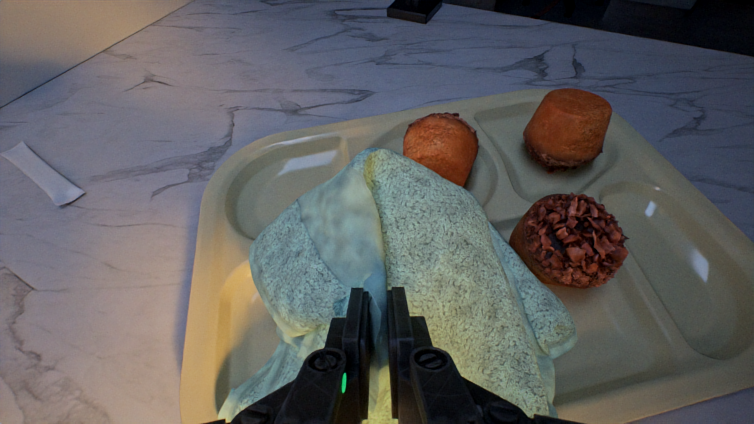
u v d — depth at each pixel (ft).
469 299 0.515
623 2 6.698
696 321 0.662
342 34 1.427
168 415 0.615
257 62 1.324
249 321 0.700
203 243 0.744
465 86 1.170
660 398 0.533
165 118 1.138
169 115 1.147
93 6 1.350
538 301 0.610
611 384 0.573
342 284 0.463
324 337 0.518
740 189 0.858
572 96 0.819
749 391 0.597
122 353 0.684
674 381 0.547
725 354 0.587
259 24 1.515
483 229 0.573
